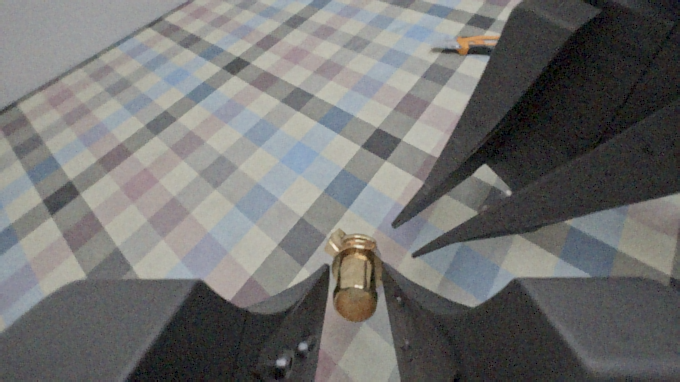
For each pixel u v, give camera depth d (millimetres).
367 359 175
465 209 221
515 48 72
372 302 113
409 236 215
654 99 60
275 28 407
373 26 380
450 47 319
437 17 374
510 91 78
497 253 201
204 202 254
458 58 323
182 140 302
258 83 341
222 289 209
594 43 64
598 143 78
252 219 239
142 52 413
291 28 402
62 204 272
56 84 393
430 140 263
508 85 78
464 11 374
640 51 57
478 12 369
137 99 351
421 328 63
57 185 287
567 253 195
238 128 302
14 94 376
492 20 355
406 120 280
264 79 344
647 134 54
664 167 54
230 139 294
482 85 86
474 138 95
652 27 53
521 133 106
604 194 66
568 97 79
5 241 256
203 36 418
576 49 69
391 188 240
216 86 347
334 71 336
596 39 63
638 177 59
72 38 394
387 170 250
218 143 293
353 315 112
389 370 171
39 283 229
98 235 248
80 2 382
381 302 192
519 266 194
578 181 70
